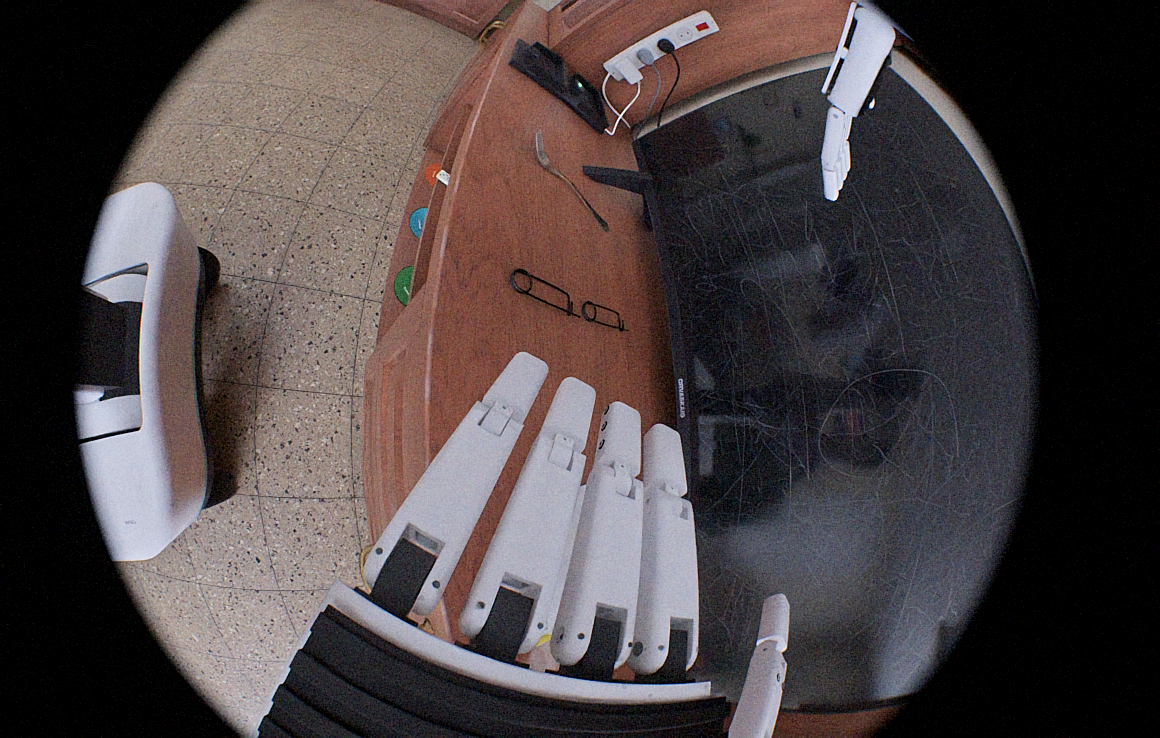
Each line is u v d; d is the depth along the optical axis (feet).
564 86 1.130
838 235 0.620
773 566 0.678
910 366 0.428
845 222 0.589
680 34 0.947
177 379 0.440
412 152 2.330
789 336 0.783
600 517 0.203
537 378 0.308
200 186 0.674
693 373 1.052
